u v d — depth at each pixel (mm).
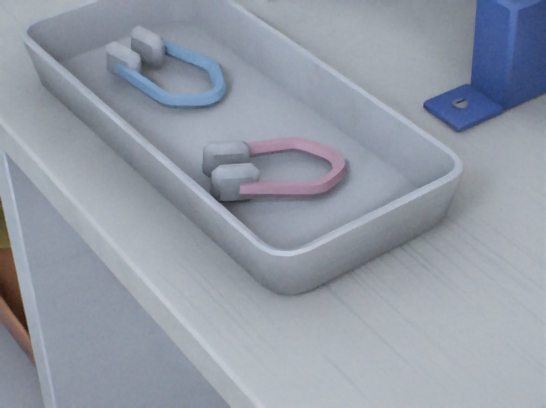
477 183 499
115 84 555
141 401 702
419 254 467
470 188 497
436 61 570
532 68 531
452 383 416
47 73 542
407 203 453
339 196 488
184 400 722
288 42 538
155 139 521
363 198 487
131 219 487
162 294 453
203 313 445
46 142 529
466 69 564
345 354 427
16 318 891
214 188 479
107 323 656
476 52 536
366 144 511
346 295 450
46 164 517
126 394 692
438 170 480
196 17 591
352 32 592
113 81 557
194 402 728
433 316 441
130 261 469
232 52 573
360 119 511
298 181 497
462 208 487
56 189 510
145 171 498
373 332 435
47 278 617
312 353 428
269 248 432
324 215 479
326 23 599
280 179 498
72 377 661
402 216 456
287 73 544
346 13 606
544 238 472
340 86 516
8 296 963
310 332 436
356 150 512
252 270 453
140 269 464
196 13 590
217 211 450
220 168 475
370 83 558
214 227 463
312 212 481
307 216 479
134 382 690
